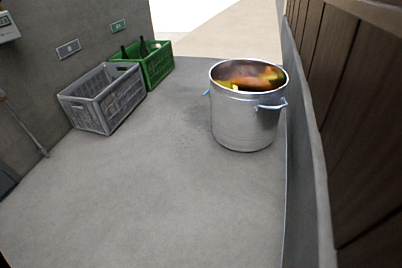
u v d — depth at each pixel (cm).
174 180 77.4
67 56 91.7
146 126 103.5
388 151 21.0
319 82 57.5
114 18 119.4
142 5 145.1
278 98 72.0
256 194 71.6
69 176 77.9
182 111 112.8
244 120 75.1
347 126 35.4
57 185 73.9
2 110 64.7
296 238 45.1
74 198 69.6
